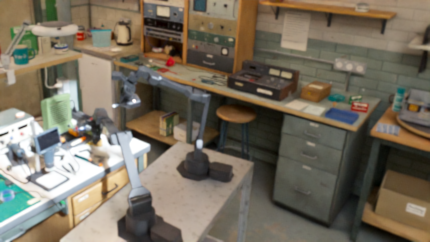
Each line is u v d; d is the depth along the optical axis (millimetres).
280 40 3254
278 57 3309
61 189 1773
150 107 4410
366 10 2637
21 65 2084
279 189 2940
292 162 2805
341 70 3010
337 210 2865
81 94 4272
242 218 2328
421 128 2325
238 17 3089
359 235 2771
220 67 3343
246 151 3432
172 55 3745
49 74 4452
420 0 2565
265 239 2719
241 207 2297
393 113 2631
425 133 2271
